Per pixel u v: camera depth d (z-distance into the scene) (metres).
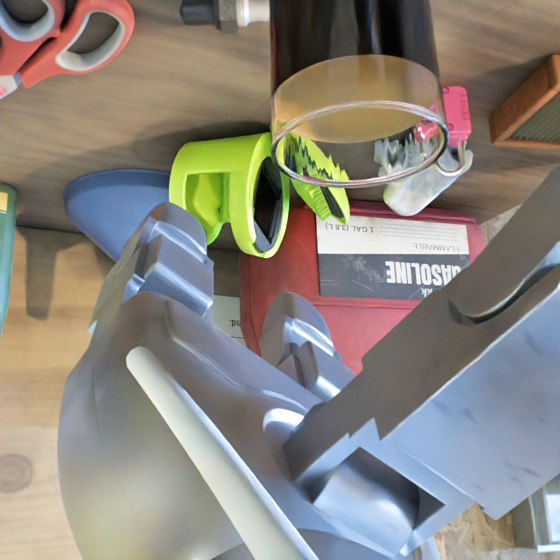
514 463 0.105
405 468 0.112
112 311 0.172
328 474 0.114
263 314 0.597
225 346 0.151
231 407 0.123
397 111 0.254
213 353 0.141
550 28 0.407
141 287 0.182
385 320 0.588
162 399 0.098
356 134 0.270
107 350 0.142
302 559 0.062
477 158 0.568
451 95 0.459
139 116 0.485
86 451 0.124
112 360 0.137
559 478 0.840
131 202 0.567
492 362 0.096
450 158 0.520
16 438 0.616
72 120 0.486
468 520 0.831
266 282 0.593
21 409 0.625
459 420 0.101
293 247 0.584
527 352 0.096
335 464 0.113
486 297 0.102
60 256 0.678
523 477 0.106
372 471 0.118
